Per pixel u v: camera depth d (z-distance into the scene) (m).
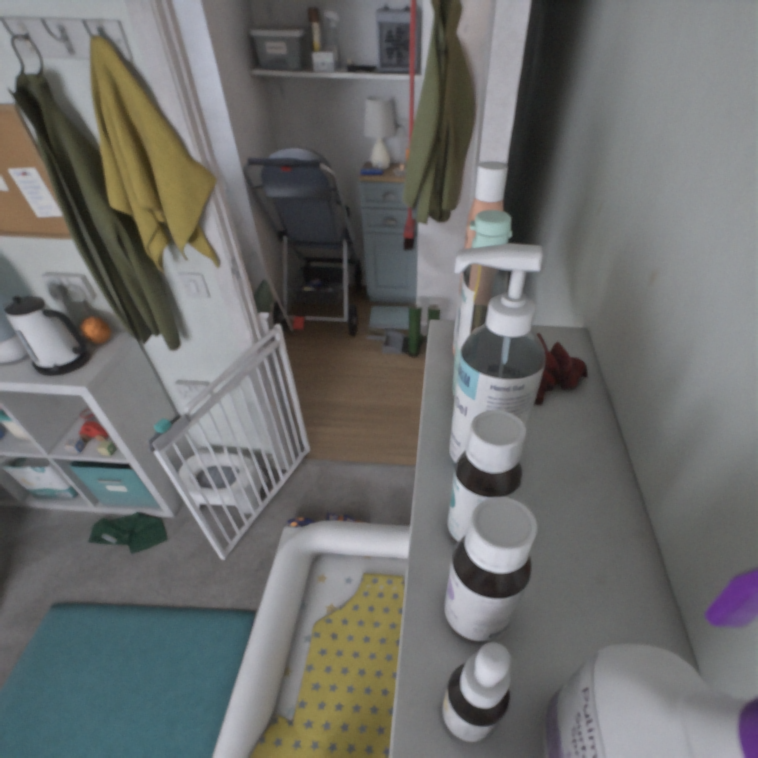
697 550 0.302
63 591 1.873
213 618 1.796
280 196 2.574
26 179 1.358
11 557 1.974
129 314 1.547
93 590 1.878
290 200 2.614
